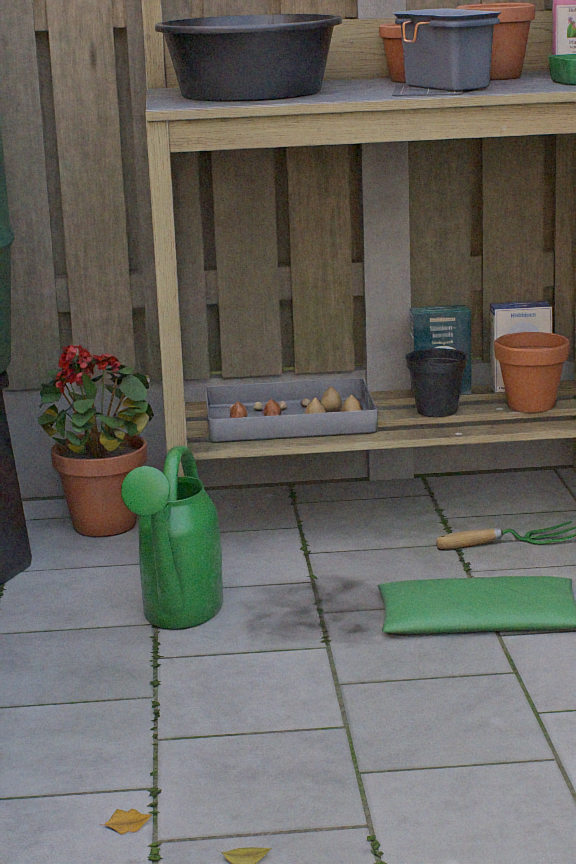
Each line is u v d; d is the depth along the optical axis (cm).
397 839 230.6
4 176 315.1
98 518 346.5
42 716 270.6
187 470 315.8
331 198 359.6
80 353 340.7
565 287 369.4
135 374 345.2
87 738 262.6
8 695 278.6
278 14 334.7
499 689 273.7
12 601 317.3
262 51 306.5
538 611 294.7
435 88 316.1
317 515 356.5
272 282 364.0
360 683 278.3
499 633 295.4
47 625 305.9
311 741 259.0
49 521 359.3
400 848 228.4
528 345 352.8
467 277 367.1
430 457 380.5
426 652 288.6
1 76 347.0
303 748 256.9
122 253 359.7
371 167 357.0
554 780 244.6
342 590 316.0
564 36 335.6
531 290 368.9
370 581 320.1
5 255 315.3
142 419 343.4
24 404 369.6
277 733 261.9
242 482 378.8
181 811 240.1
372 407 340.2
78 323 363.4
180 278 362.2
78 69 347.8
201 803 242.0
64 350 342.4
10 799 245.7
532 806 237.7
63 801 244.1
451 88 311.2
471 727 261.3
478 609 295.9
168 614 300.0
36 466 373.9
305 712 268.5
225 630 300.7
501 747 254.7
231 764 252.8
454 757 252.3
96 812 240.7
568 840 228.7
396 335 368.2
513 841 229.0
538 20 345.7
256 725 264.8
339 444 329.5
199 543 299.1
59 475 375.0
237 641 295.9
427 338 355.7
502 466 382.5
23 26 344.5
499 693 272.3
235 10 346.7
